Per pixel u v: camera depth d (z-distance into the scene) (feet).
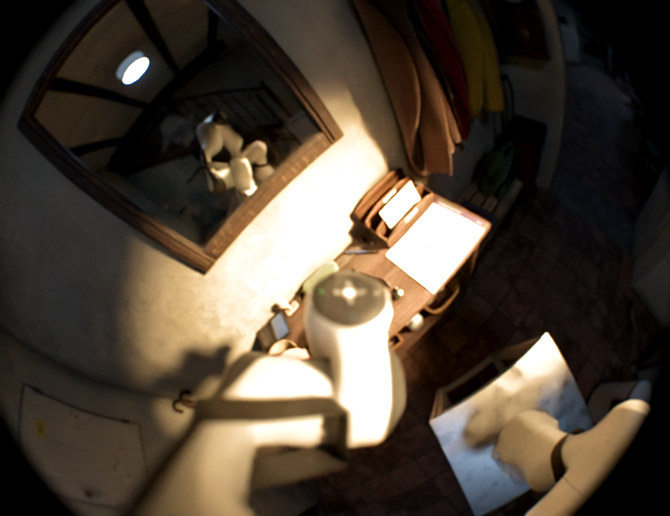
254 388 0.449
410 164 2.289
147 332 1.788
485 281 3.446
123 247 1.243
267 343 2.467
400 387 0.500
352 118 1.628
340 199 2.123
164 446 1.747
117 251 1.221
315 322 0.531
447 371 3.080
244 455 0.251
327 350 0.555
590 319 1.455
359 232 2.543
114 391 1.762
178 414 2.559
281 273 2.317
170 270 1.615
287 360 0.582
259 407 0.355
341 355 0.481
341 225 2.338
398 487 2.098
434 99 1.242
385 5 0.664
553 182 2.945
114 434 1.146
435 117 1.376
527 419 0.622
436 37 1.042
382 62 1.168
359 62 1.283
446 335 3.453
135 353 1.826
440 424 1.100
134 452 1.188
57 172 0.545
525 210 3.193
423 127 1.555
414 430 2.762
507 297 3.002
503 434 0.716
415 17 1.019
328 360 0.592
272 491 2.257
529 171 2.412
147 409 2.089
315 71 1.220
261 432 0.395
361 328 0.485
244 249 1.916
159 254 1.480
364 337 0.486
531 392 0.777
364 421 0.410
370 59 1.292
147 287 1.554
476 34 0.925
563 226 2.529
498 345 2.716
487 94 1.663
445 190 2.966
